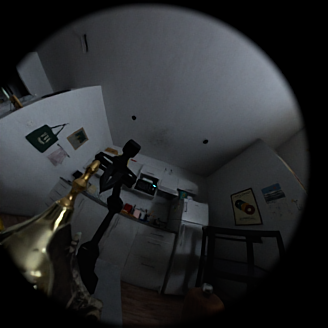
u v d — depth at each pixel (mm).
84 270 179
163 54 669
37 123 599
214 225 1370
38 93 1118
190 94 996
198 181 2290
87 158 1784
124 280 585
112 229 921
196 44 463
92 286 157
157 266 699
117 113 1705
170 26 373
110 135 2375
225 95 786
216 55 474
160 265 708
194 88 906
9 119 307
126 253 765
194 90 928
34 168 710
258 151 908
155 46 605
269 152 708
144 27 425
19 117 390
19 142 467
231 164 1523
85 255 224
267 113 602
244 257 535
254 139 978
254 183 882
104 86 1237
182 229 986
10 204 416
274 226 403
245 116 832
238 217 949
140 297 404
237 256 627
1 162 321
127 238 882
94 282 179
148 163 2449
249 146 1112
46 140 771
